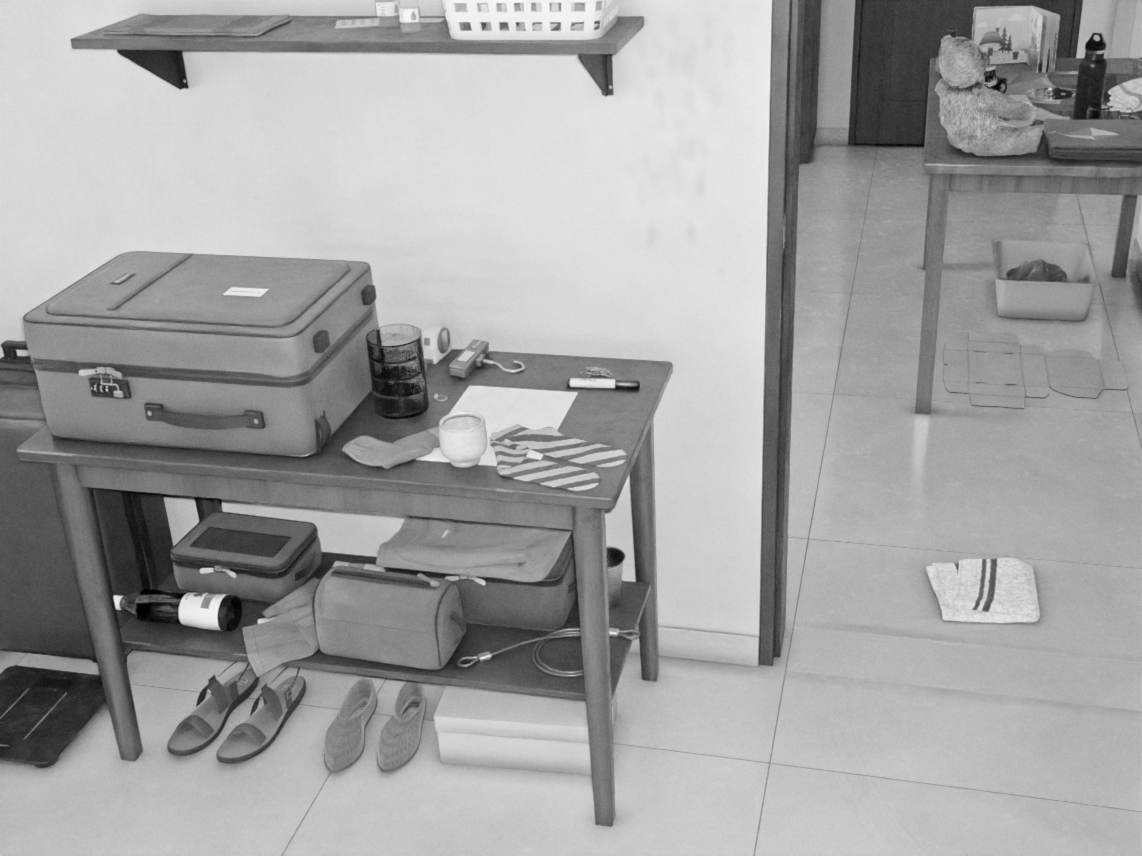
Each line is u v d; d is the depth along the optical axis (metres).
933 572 3.199
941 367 4.247
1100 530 3.362
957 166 3.600
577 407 2.461
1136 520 3.397
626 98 2.449
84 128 2.738
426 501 2.301
